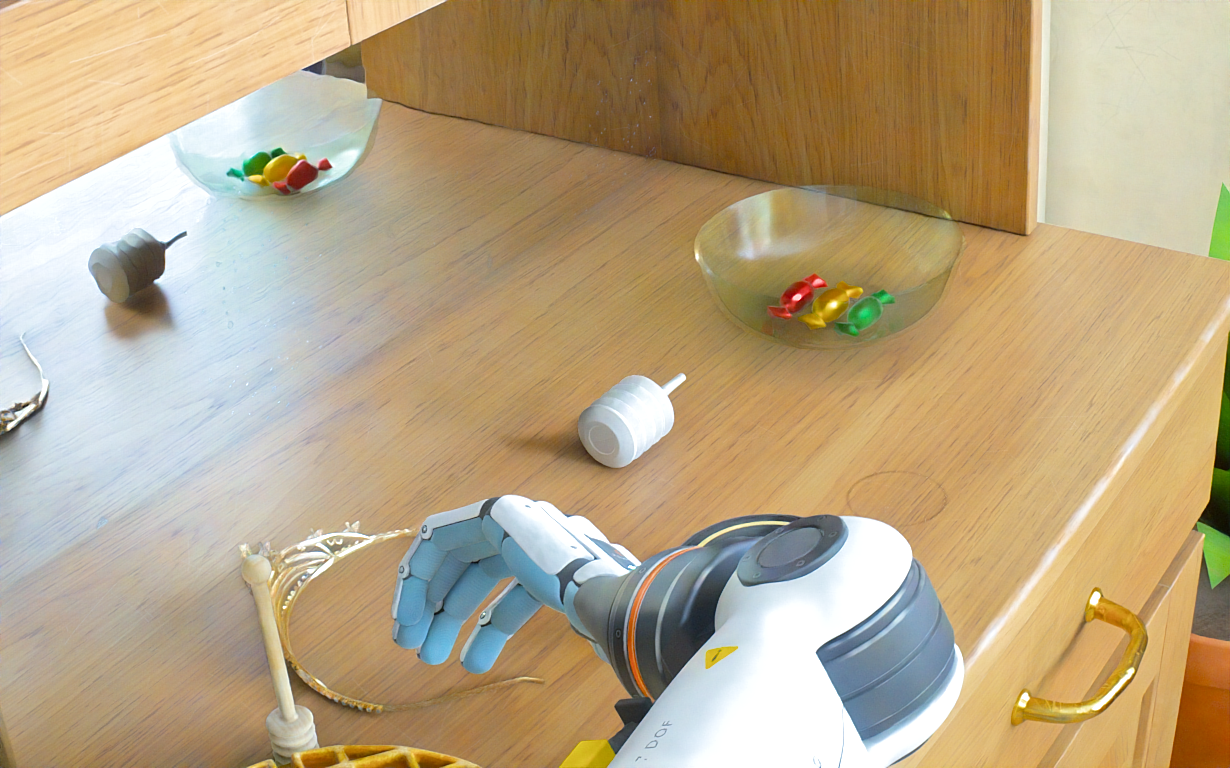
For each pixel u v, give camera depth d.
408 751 0.743
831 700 0.515
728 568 0.588
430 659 0.743
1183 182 1.973
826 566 0.538
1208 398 1.123
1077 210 2.067
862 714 0.530
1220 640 1.549
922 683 0.534
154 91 0.519
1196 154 1.952
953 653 0.553
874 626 0.529
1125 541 1.019
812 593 0.532
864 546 0.543
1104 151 2.020
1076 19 1.983
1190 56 1.915
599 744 0.519
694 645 0.576
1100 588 0.986
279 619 0.848
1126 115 1.987
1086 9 1.971
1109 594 1.014
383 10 0.595
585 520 0.715
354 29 0.585
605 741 0.520
